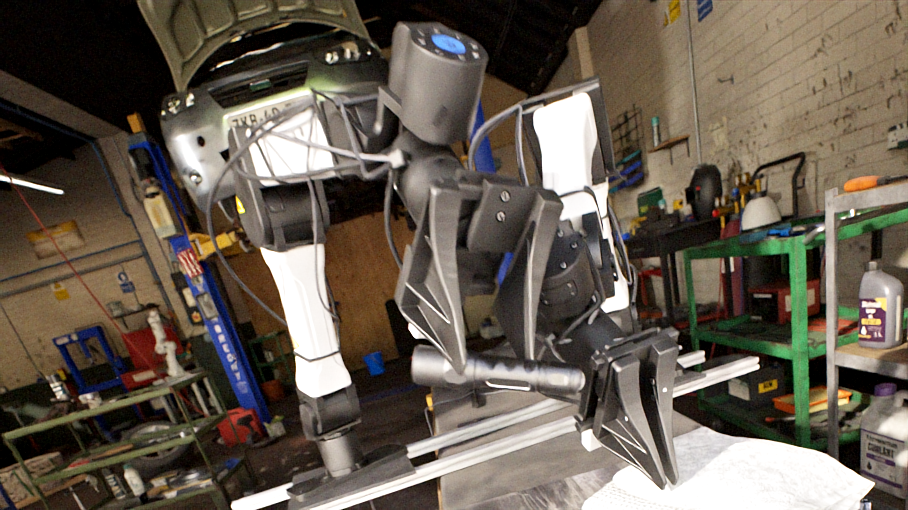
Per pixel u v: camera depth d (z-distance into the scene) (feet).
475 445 3.175
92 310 27.578
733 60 10.886
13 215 25.817
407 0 20.988
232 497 12.976
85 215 26.048
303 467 13.783
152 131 21.487
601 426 1.707
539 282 1.420
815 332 6.953
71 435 29.759
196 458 18.537
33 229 26.090
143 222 21.409
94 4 15.621
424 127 1.373
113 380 27.650
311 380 2.603
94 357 28.398
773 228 7.679
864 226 5.626
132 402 9.194
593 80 2.038
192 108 11.368
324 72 11.274
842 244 9.414
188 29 12.761
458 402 4.307
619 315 2.905
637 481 1.780
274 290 27.851
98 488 18.245
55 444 29.868
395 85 1.416
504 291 1.511
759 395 8.143
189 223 17.481
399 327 28.367
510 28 20.104
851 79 8.350
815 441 6.474
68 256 26.620
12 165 24.129
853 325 6.796
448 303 1.313
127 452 9.684
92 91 17.380
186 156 11.791
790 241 5.685
